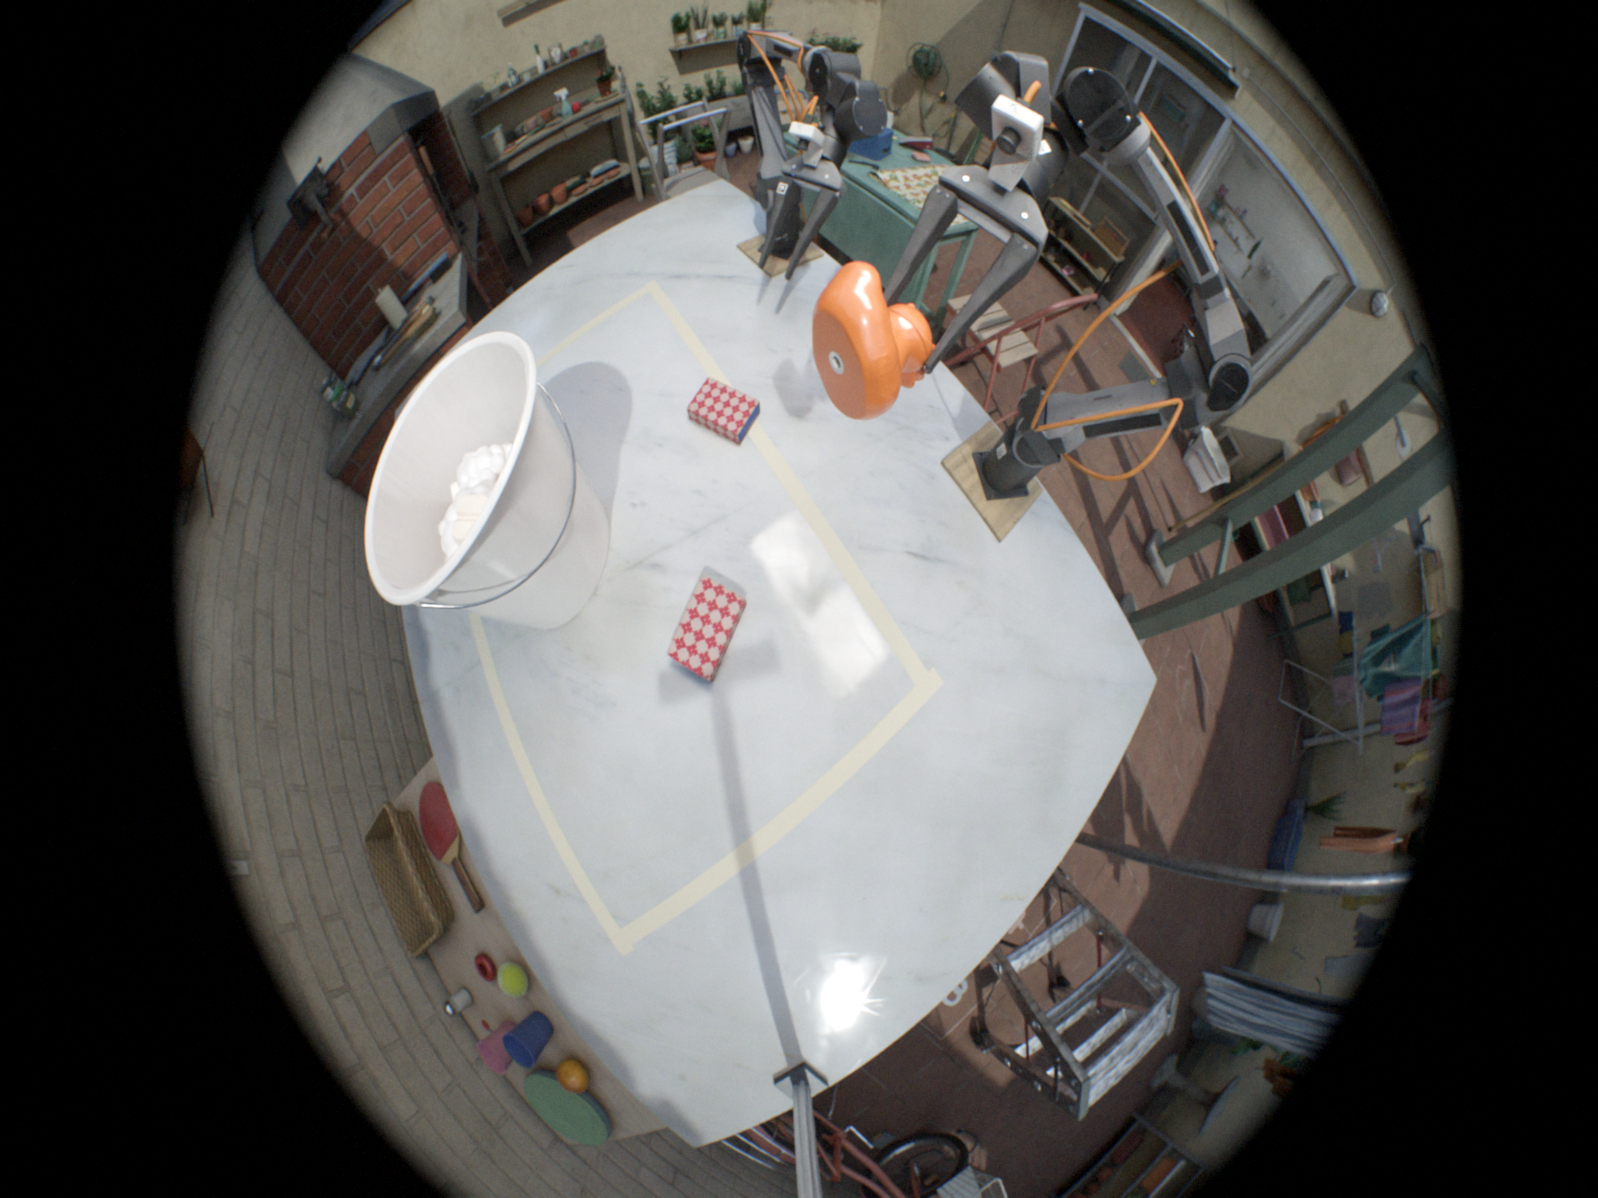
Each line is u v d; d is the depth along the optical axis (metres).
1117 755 0.475
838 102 0.317
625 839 0.394
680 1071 0.289
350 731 0.408
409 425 0.258
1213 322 0.187
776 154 0.525
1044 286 2.303
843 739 0.459
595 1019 0.298
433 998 0.246
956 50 1.716
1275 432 1.347
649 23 1.172
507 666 0.432
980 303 0.230
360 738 0.437
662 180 1.383
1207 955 0.955
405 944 0.256
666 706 0.448
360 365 0.577
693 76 1.787
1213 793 1.308
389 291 0.541
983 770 0.459
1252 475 1.661
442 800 0.437
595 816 0.396
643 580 0.490
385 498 0.236
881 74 2.412
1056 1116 0.703
